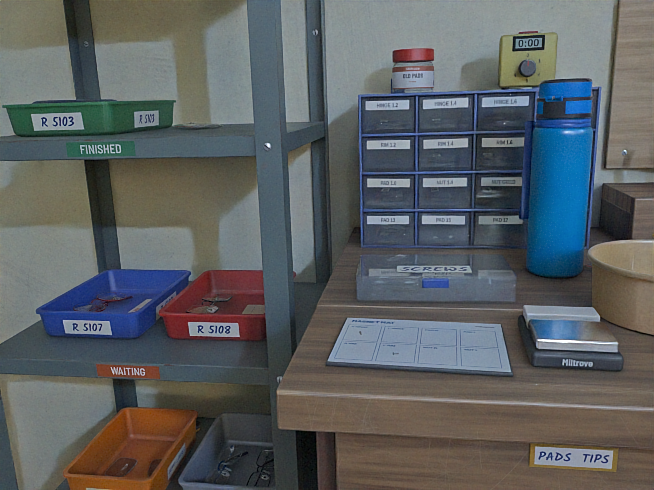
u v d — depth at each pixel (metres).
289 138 0.703
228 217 1.060
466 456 0.482
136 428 1.087
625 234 0.841
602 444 0.425
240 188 1.043
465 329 0.551
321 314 0.613
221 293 0.959
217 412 1.163
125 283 1.020
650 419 0.415
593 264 0.586
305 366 0.494
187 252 1.088
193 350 0.781
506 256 0.807
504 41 0.823
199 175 1.048
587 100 0.654
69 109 0.747
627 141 0.915
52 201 1.104
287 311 0.697
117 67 1.023
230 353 0.768
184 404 1.170
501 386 0.450
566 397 0.431
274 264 0.685
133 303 0.961
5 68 1.054
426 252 0.841
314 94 0.975
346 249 0.872
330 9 0.947
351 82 0.970
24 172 1.098
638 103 0.900
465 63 0.936
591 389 0.441
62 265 1.134
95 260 1.121
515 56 0.824
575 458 0.466
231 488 0.849
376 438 0.490
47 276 1.145
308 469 0.984
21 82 1.056
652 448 0.420
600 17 0.891
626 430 0.419
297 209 1.037
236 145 0.660
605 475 0.468
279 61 0.637
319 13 0.943
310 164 1.013
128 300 0.977
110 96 1.037
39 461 1.259
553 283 0.687
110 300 0.936
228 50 0.987
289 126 0.834
